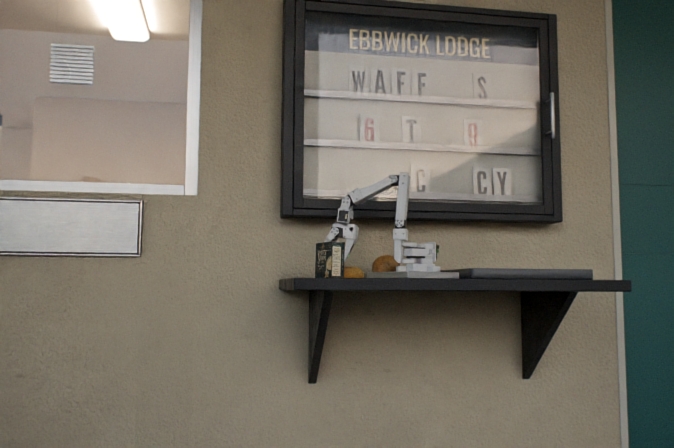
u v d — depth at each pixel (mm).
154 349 1823
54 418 1762
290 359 1884
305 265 1918
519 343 2007
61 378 1775
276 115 1947
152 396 1810
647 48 2348
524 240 2043
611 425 2033
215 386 1841
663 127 2327
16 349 1763
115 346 1806
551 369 2017
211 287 1866
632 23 2347
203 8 1941
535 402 1998
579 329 2046
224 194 1898
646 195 2292
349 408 1899
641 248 2268
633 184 2286
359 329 1927
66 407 1770
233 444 1834
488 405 1971
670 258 2282
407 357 1943
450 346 1969
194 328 1847
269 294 1892
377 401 1915
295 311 1900
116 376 1799
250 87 1942
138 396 1804
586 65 2140
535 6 2129
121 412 1792
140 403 1803
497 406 1976
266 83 1951
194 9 2007
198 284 1861
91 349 1795
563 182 2085
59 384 1772
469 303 1993
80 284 1807
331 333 1912
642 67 2337
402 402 1928
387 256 1858
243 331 1869
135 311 1824
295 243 1919
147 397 1808
